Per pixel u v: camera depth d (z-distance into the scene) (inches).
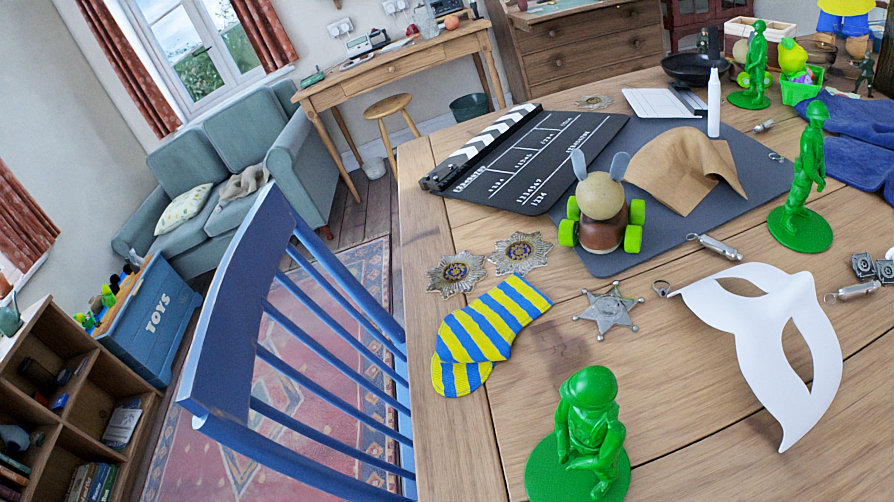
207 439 50.89
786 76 18.21
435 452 11.83
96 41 70.39
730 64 22.27
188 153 83.44
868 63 15.02
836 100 16.31
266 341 64.23
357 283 27.11
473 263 17.90
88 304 63.51
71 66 67.13
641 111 22.02
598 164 20.39
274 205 20.98
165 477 46.86
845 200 12.18
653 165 16.98
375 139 102.94
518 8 70.29
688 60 26.06
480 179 22.90
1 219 44.67
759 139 17.46
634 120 22.75
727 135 18.43
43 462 33.53
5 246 45.13
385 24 83.64
